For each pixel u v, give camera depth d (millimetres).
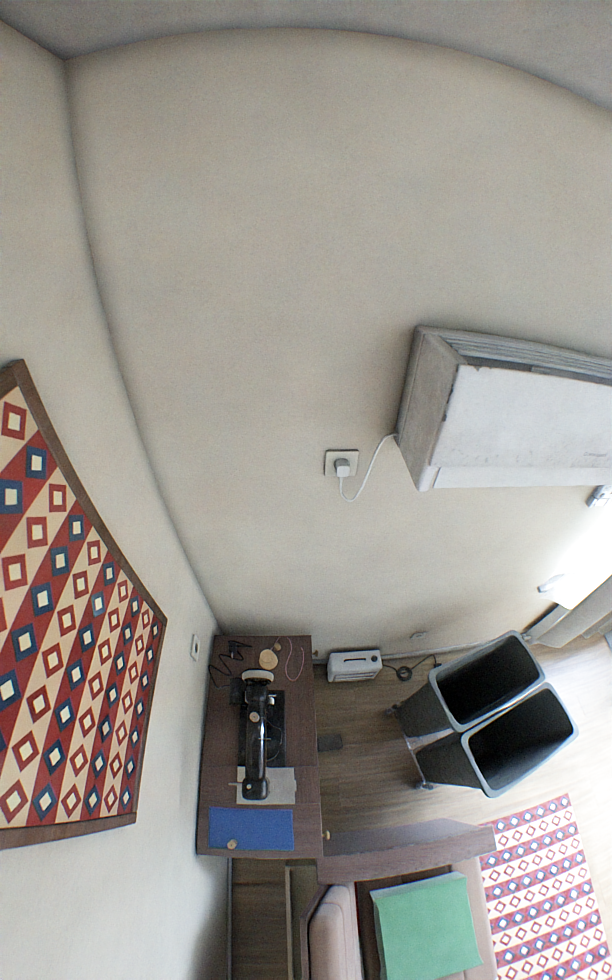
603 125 284
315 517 973
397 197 432
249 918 853
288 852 738
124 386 654
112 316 547
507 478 619
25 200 275
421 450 602
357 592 1308
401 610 1465
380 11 194
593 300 527
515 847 1032
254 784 751
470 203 429
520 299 546
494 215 439
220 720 1091
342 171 404
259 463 825
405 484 896
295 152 381
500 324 586
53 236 351
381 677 1892
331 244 491
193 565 1132
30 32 148
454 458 562
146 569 764
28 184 269
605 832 960
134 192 399
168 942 389
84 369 497
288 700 1167
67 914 210
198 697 1073
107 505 594
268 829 796
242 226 462
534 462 575
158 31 214
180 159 373
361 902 759
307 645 1349
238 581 1213
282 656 1309
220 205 434
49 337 393
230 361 638
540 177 377
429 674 1139
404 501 943
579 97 262
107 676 495
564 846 968
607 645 1885
